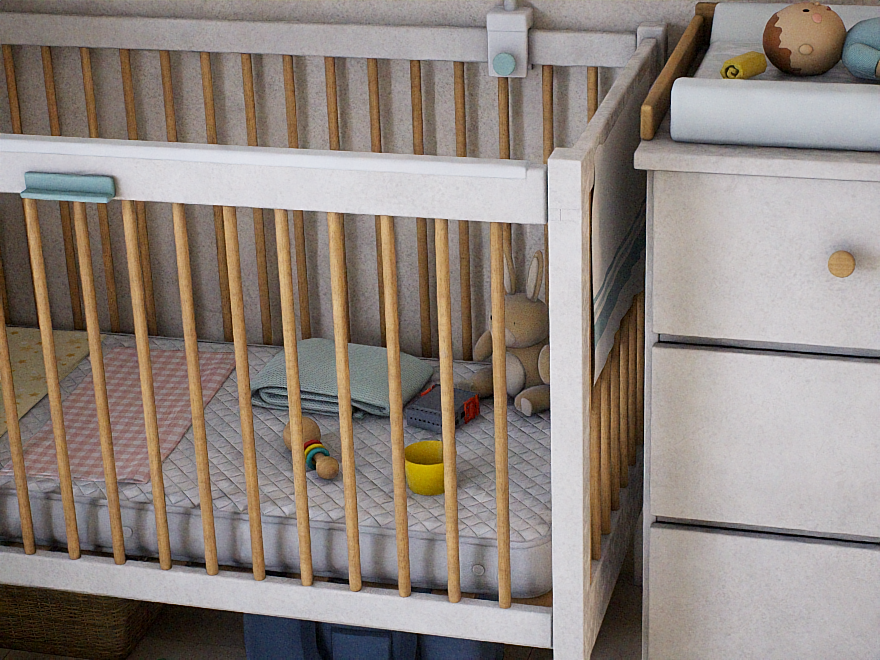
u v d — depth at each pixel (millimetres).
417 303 3027
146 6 2948
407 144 2923
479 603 2459
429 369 2910
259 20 2883
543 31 2762
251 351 3043
